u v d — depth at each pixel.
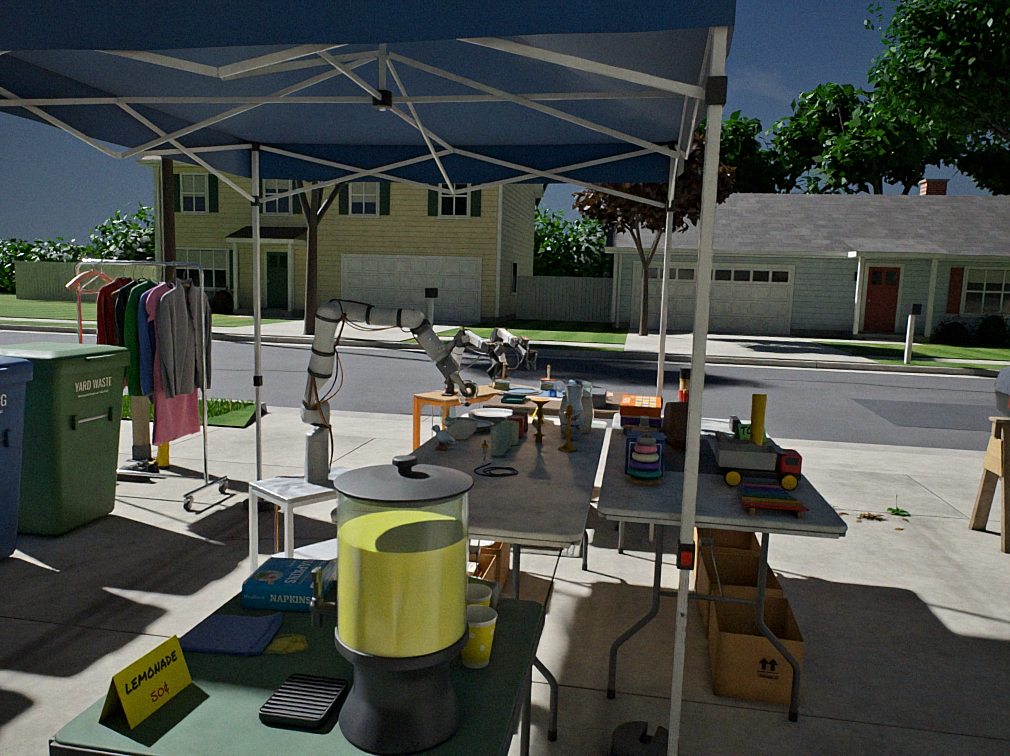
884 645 3.084
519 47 1.729
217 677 1.344
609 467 2.889
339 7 1.761
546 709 2.544
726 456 2.654
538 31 1.681
